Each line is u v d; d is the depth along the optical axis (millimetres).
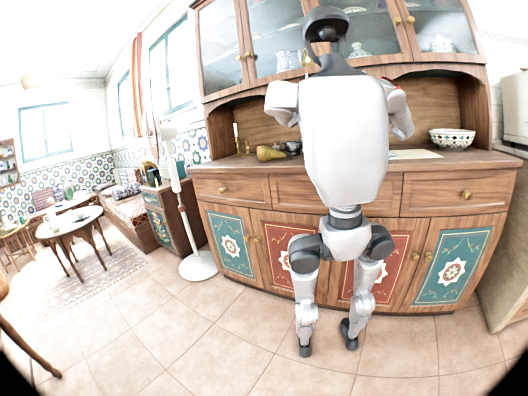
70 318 512
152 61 1876
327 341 596
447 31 481
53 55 1307
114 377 285
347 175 357
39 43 893
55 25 865
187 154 1659
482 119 411
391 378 288
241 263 1006
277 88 378
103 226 2076
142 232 1476
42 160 1802
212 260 1355
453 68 413
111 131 3009
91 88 2641
